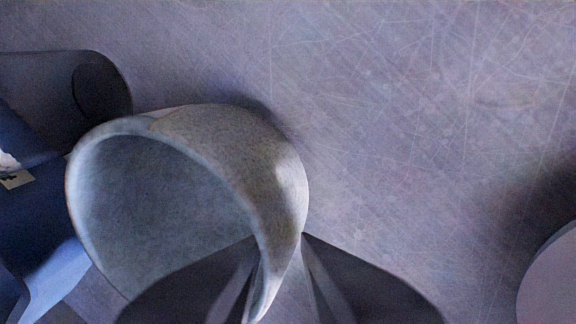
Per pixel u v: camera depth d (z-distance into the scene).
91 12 0.178
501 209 0.145
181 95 0.179
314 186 0.173
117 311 0.289
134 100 0.191
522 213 0.143
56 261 0.185
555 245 0.119
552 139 0.128
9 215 0.181
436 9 0.125
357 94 0.147
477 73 0.128
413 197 0.157
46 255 0.181
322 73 0.149
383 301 0.073
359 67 0.142
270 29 0.149
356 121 0.152
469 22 0.123
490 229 0.150
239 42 0.156
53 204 0.202
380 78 0.141
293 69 0.153
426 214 0.158
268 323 0.227
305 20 0.142
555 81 0.121
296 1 0.141
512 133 0.132
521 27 0.118
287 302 0.213
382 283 0.083
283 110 0.162
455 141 0.141
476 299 0.166
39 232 0.186
